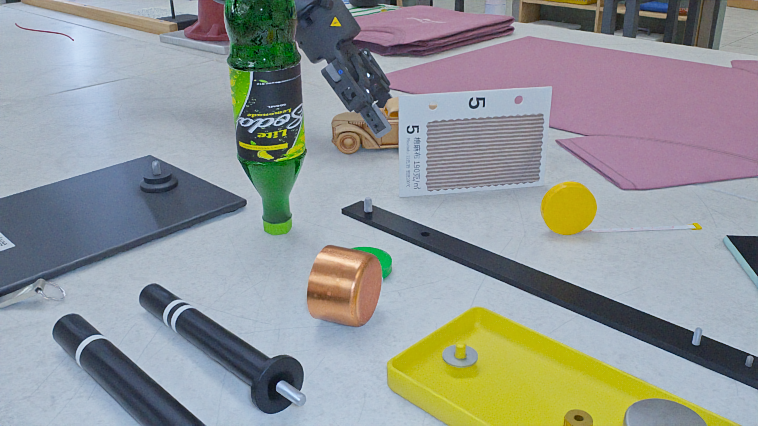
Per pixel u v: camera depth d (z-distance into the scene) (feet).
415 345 1.558
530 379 1.523
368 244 2.139
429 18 5.110
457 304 1.825
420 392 1.435
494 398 1.469
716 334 1.678
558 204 2.119
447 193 2.475
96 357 1.520
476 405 1.450
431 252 2.085
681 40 12.499
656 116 3.189
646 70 3.964
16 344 1.697
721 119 3.134
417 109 2.326
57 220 2.252
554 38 4.887
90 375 1.533
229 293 1.896
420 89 3.670
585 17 13.675
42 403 1.498
